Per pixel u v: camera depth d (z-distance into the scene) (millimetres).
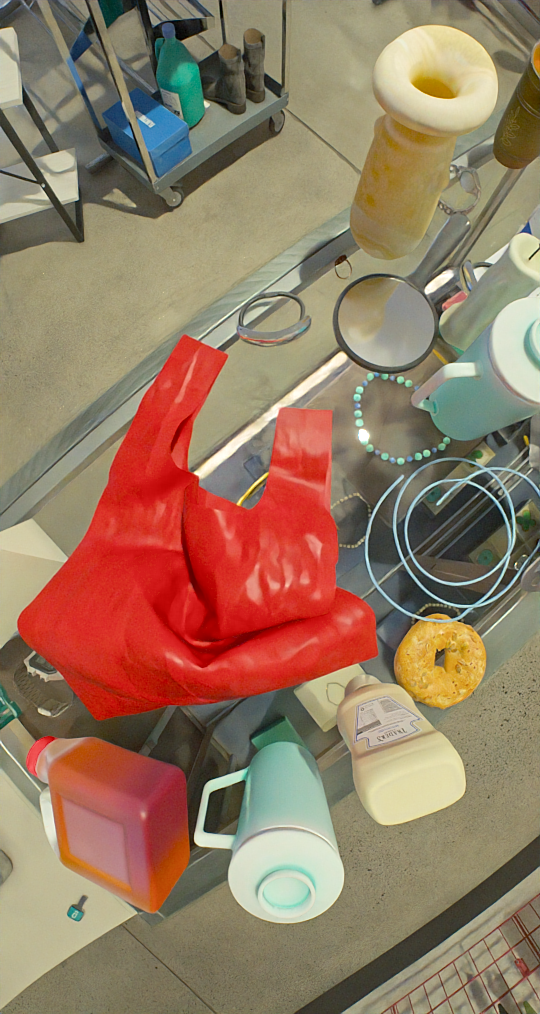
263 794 258
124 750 311
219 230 1363
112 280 1355
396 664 325
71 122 1389
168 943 1251
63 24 1412
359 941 1252
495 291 273
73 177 1169
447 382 299
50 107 1393
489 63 193
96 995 1240
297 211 1366
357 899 1260
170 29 943
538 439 346
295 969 1246
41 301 1353
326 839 221
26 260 1361
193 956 1249
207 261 1357
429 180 251
